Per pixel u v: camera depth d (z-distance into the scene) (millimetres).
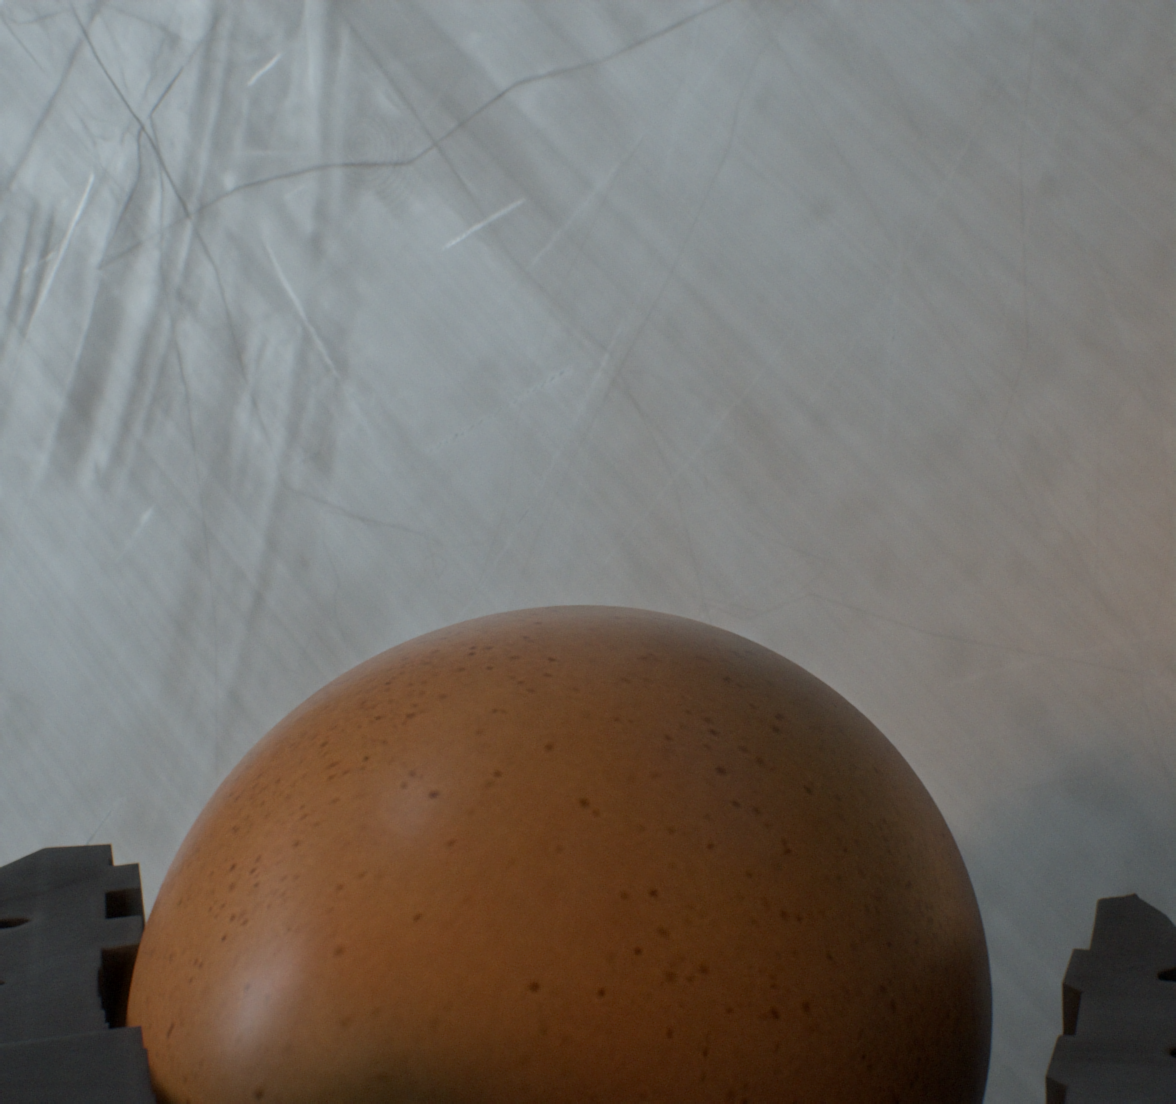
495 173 248
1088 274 214
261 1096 138
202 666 262
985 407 218
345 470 254
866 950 146
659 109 239
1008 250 218
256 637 258
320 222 259
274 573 258
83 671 270
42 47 283
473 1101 135
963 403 219
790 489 227
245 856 145
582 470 239
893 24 227
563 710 147
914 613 219
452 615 245
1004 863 213
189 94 271
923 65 225
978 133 221
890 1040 146
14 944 163
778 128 232
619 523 236
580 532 239
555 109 245
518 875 139
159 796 263
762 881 143
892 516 221
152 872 262
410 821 141
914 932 150
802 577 226
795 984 142
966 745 216
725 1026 139
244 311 264
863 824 150
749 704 152
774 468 228
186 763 261
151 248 271
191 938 145
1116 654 209
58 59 282
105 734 268
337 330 257
